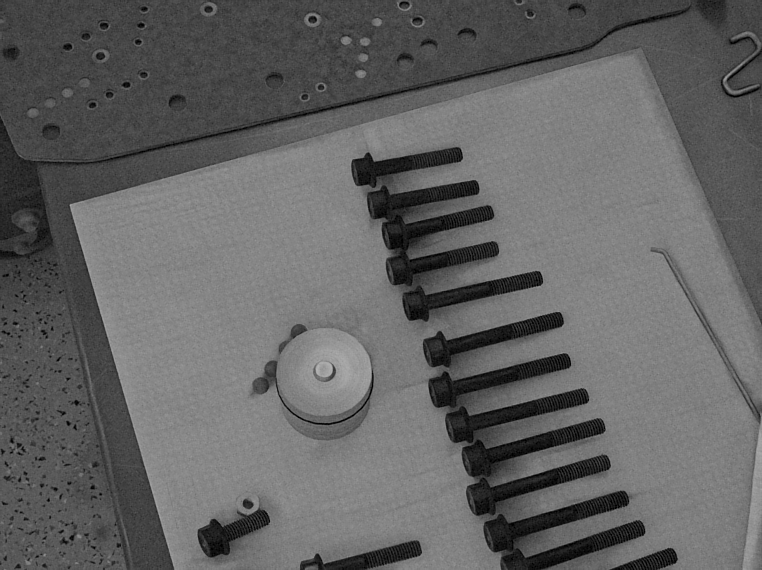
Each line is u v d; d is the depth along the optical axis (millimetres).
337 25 782
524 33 781
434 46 781
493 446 713
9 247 1667
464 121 767
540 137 764
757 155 763
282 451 712
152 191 754
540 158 761
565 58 780
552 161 760
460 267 742
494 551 690
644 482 708
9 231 1596
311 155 760
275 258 743
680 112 770
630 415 718
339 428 704
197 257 742
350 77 772
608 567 695
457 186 748
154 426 715
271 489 706
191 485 706
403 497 705
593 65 778
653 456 712
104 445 713
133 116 764
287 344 700
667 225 750
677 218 751
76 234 746
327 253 744
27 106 766
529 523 692
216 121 764
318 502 704
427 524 701
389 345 729
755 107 771
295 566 694
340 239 746
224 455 711
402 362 726
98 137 761
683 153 762
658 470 710
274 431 715
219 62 774
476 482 707
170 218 749
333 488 706
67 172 757
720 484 708
